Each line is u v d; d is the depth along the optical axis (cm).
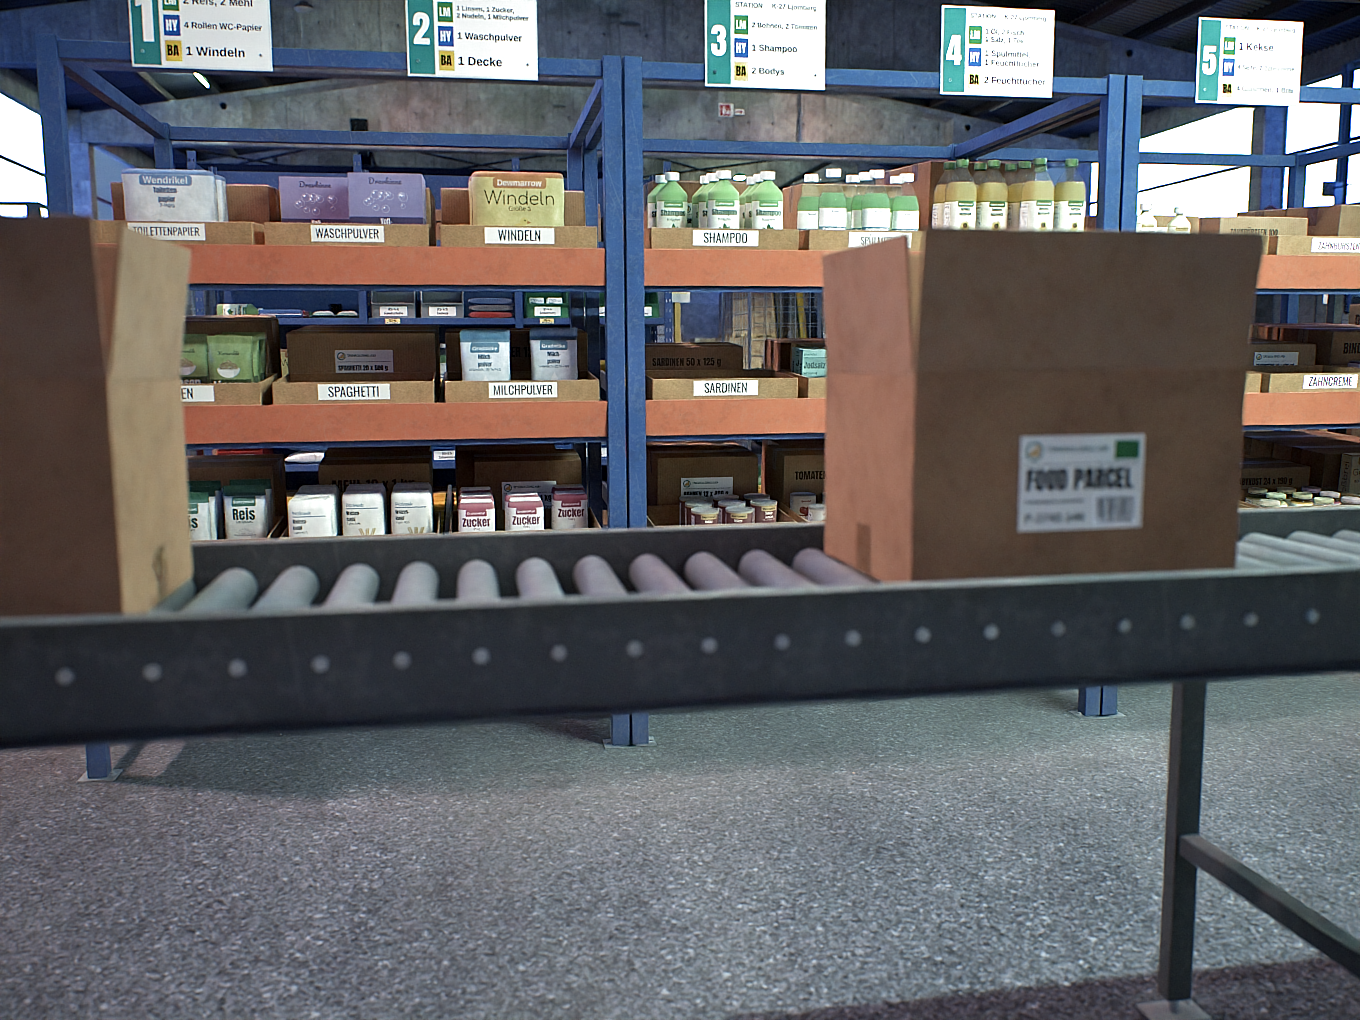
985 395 130.7
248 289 289.6
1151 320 132.9
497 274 298.4
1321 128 2606.8
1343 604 133.3
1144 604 128.9
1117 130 321.4
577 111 3298.1
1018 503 133.0
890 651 124.5
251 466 320.8
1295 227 366.2
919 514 130.8
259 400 292.4
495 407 302.0
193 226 284.8
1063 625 127.1
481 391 301.5
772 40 302.9
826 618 122.8
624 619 119.1
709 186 317.0
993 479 132.1
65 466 114.5
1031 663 127.5
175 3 277.8
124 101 331.9
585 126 361.3
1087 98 332.2
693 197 325.9
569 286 302.8
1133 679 128.1
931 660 125.4
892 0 2541.4
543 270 300.1
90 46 276.2
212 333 314.9
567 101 3290.2
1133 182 324.1
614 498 309.9
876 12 2538.7
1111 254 130.0
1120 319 132.1
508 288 300.3
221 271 287.0
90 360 113.6
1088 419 133.5
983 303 128.4
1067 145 3541.5
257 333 311.3
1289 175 450.0
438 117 3236.4
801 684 123.2
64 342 112.8
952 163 335.9
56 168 277.4
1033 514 133.5
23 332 112.0
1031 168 348.1
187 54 279.6
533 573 148.2
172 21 278.2
